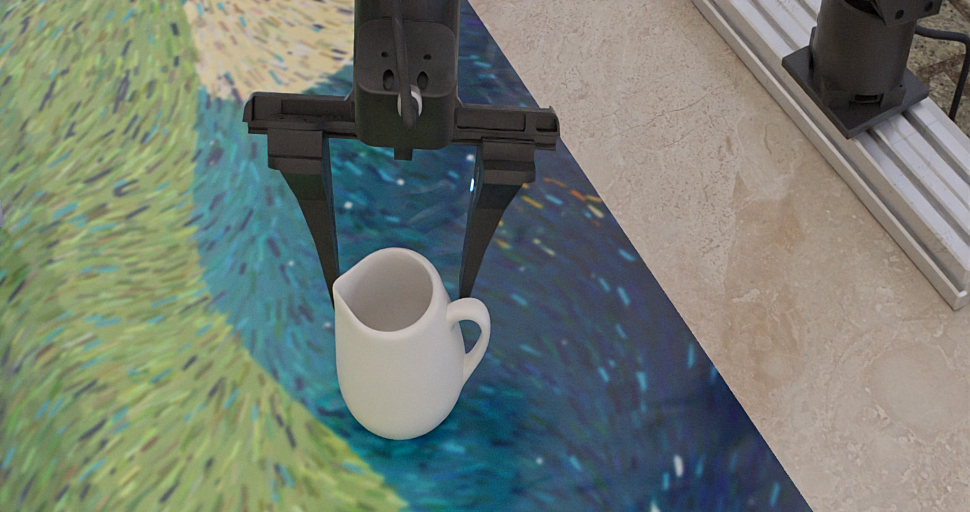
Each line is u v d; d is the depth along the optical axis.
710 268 0.731
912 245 0.725
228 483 0.646
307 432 0.665
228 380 0.686
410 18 0.589
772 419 0.666
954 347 0.693
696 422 0.665
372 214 0.760
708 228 0.750
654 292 0.719
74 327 0.710
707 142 0.795
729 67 0.838
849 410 0.669
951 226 0.713
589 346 0.697
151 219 0.760
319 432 0.664
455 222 0.755
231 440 0.662
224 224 0.757
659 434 0.661
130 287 0.728
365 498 0.640
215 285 0.728
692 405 0.671
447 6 0.598
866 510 0.632
